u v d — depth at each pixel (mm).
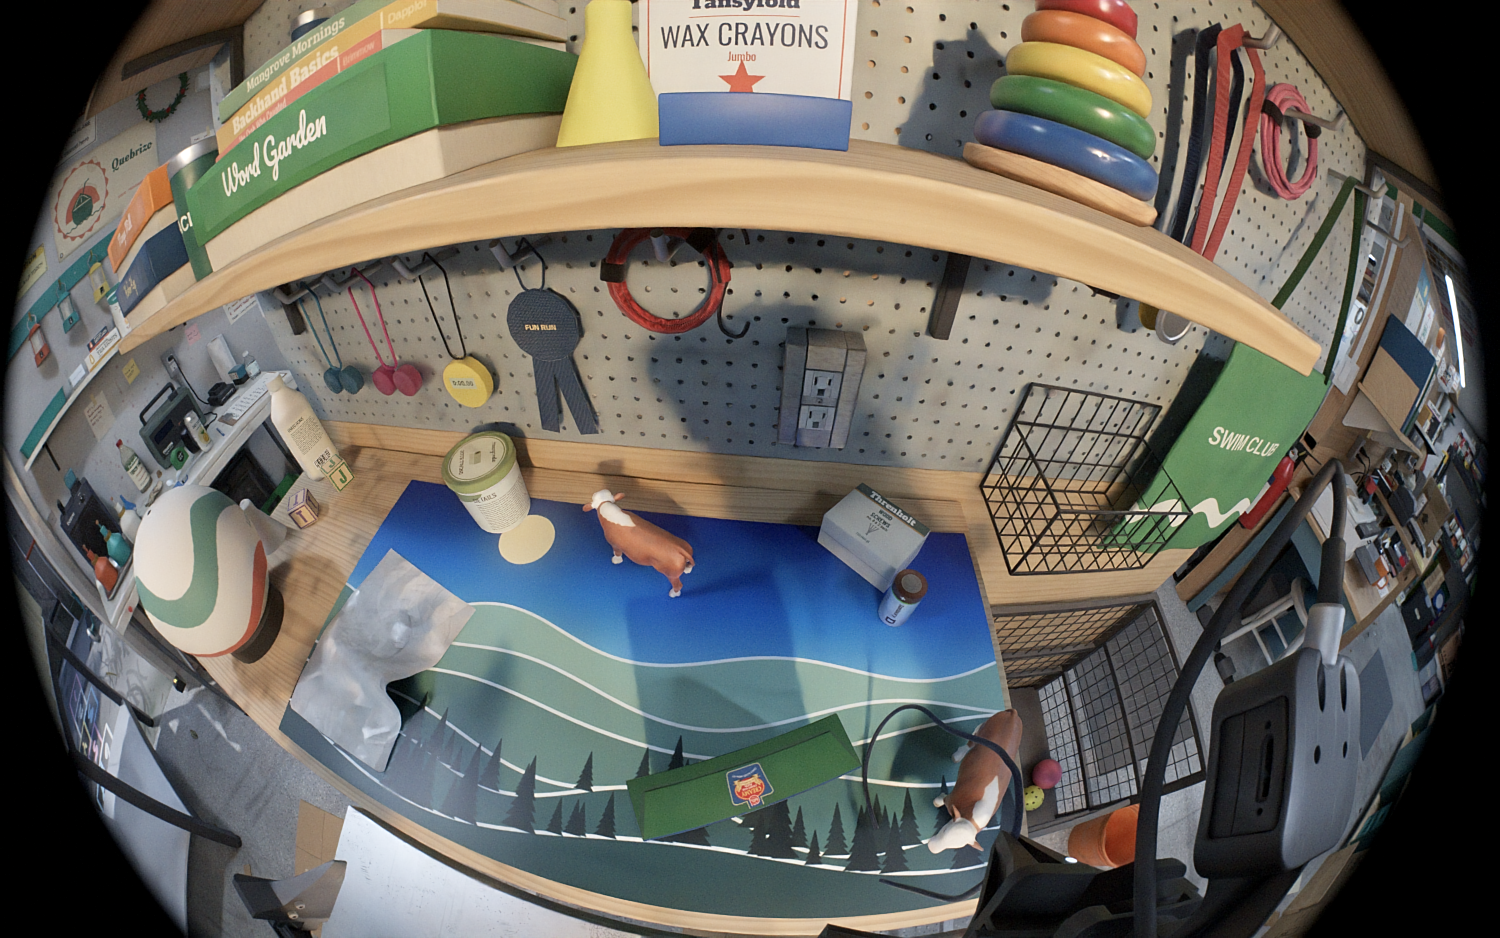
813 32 176
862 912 202
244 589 250
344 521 453
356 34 84
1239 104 128
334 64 82
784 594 428
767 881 227
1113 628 782
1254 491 404
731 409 465
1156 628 1173
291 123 88
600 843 242
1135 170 119
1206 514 447
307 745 230
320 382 484
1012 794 262
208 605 196
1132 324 336
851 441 481
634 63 163
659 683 354
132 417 511
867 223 95
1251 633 1018
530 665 354
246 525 284
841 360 375
